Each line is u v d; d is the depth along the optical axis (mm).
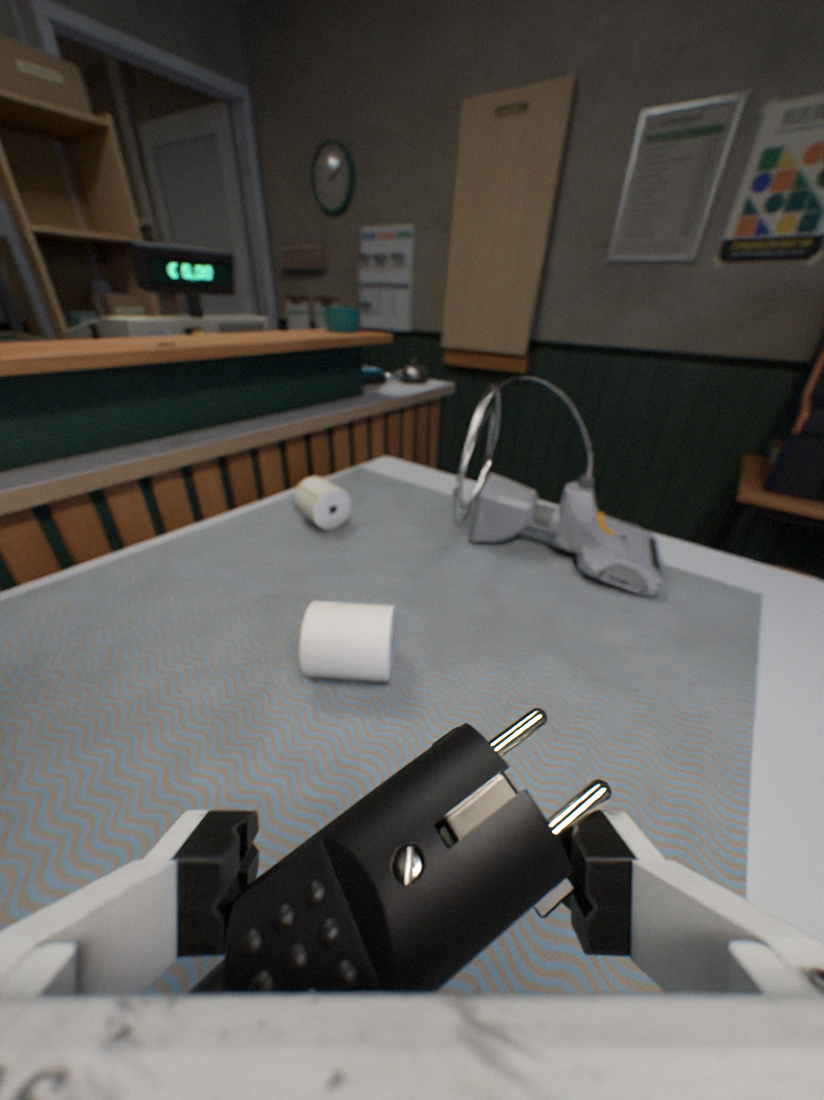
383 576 566
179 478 750
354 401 1064
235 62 2312
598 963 241
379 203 2246
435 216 2112
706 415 1817
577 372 2035
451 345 2239
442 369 2434
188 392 763
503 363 2152
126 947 68
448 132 1931
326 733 361
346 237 2437
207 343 712
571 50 1595
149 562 577
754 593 559
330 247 2523
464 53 1781
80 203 1985
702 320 1696
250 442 809
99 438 676
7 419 582
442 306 2280
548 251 1899
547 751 353
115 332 879
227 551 607
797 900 271
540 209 1796
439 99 1899
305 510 652
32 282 1673
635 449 2029
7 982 52
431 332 2378
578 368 2026
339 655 371
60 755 337
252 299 2913
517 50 1682
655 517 2104
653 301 1759
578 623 495
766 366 1645
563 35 1591
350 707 384
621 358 1909
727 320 1654
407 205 2168
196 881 76
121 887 68
